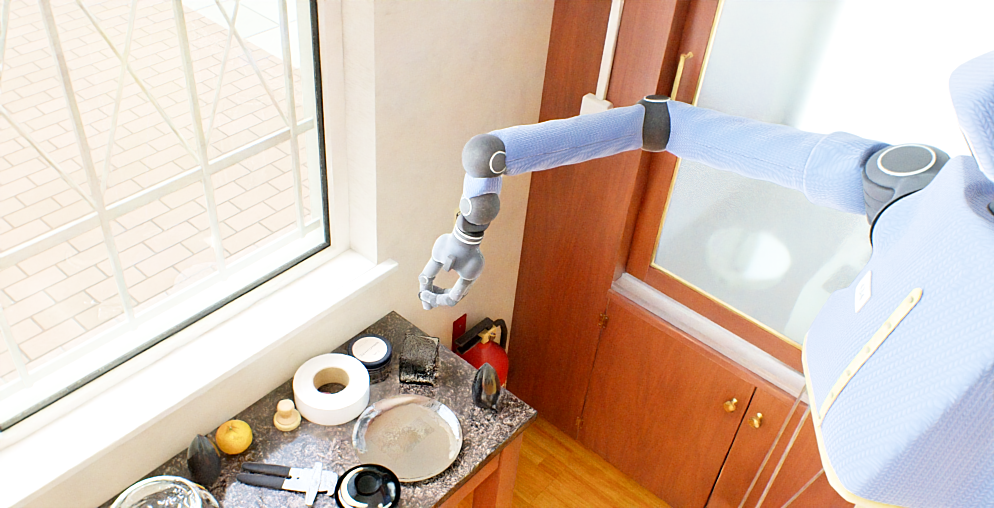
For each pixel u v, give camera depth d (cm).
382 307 203.2
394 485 161.5
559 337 251.4
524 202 232.0
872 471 125.8
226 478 167.6
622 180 207.2
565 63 201.9
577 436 268.4
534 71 203.8
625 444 254.4
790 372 207.2
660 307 221.7
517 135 162.0
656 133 178.5
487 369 180.2
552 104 210.6
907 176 136.0
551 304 246.7
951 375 113.2
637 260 224.1
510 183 221.1
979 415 114.3
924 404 117.0
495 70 191.2
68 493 153.6
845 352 134.1
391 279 200.3
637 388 239.1
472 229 166.6
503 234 231.8
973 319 110.8
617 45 189.8
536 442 279.9
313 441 175.9
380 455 174.5
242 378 175.7
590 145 169.8
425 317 221.3
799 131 156.6
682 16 180.7
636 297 223.0
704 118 169.4
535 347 261.3
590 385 252.2
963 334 112.0
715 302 213.5
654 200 210.8
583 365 250.2
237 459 171.1
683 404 229.9
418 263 205.9
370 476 160.9
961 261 113.6
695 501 245.5
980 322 109.7
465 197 162.8
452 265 169.4
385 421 181.1
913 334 120.2
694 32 182.1
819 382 142.1
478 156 158.3
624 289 224.6
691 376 222.9
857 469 128.1
